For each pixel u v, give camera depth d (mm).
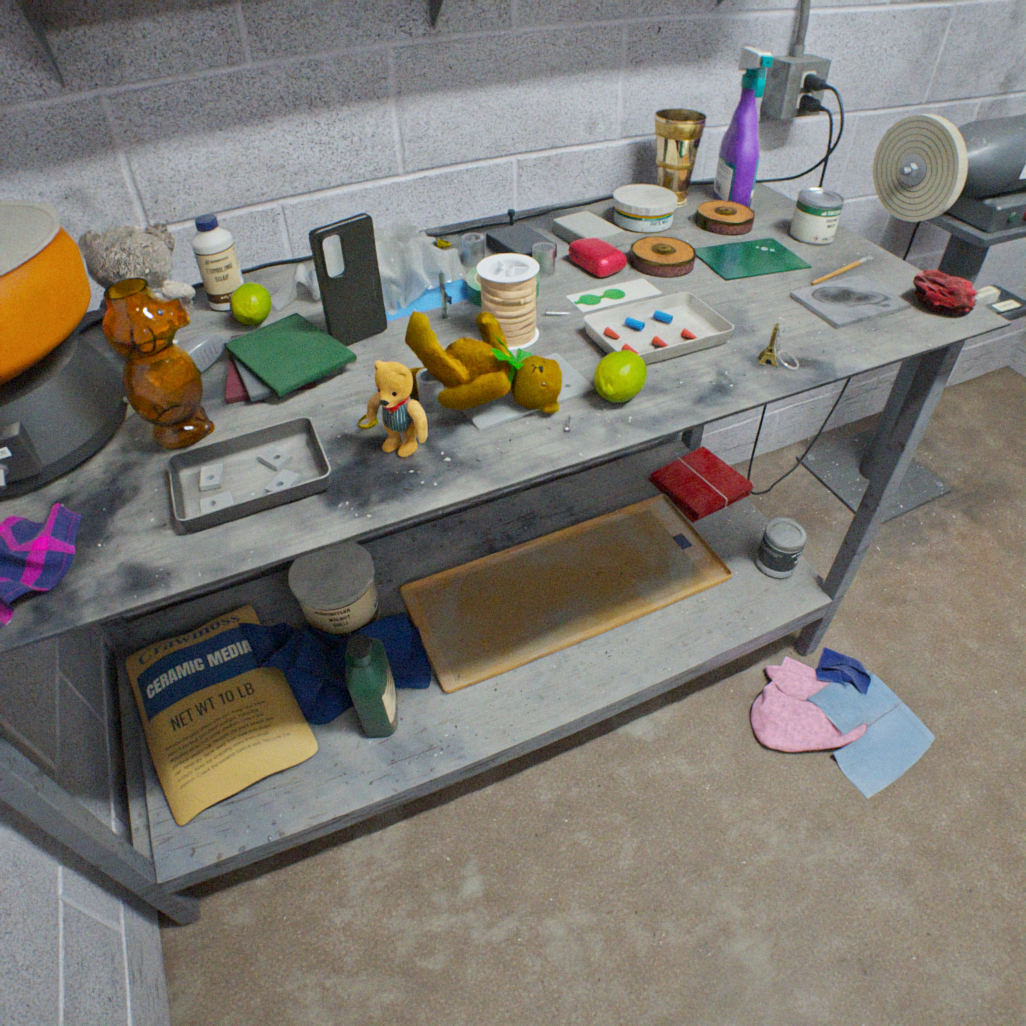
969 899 1178
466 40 1009
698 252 1089
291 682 1279
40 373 715
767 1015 1069
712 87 1225
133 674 1276
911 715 1448
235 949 1158
